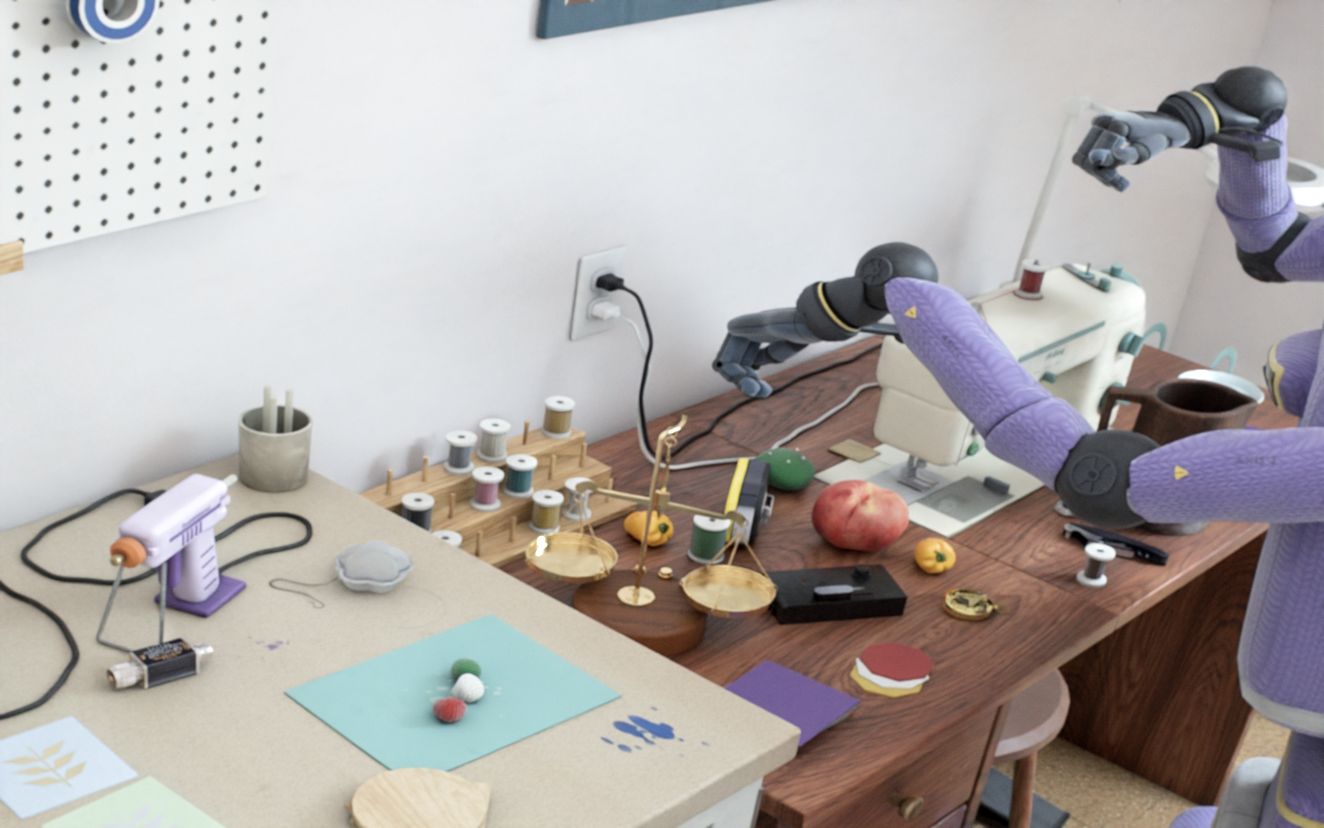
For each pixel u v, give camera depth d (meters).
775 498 2.143
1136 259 3.158
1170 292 3.330
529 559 1.862
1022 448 1.593
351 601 1.596
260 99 1.600
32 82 1.427
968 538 2.104
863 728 1.758
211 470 1.771
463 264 1.945
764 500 2.047
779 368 2.486
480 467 1.975
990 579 2.028
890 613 1.938
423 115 1.804
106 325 1.640
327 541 1.679
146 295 1.658
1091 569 2.030
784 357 1.814
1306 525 1.547
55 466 1.670
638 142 2.060
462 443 1.959
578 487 1.834
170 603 1.554
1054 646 1.919
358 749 1.415
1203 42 2.971
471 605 1.610
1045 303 2.198
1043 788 2.831
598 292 2.122
